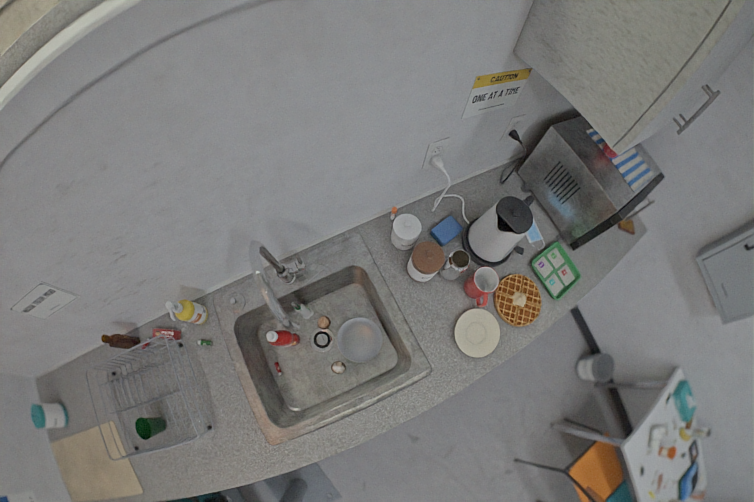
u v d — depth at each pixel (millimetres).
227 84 329
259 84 357
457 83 546
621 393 1369
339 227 910
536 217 972
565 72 420
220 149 422
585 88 399
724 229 580
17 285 305
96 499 446
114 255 463
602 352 1504
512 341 796
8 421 334
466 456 1369
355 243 905
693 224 730
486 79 566
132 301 642
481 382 1554
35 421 416
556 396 1501
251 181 530
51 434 512
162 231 501
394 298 842
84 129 239
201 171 437
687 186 713
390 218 947
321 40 339
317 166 594
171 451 608
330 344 941
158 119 309
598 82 366
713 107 473
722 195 557
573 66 397
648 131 370
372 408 716
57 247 338
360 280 985
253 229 679
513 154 1057
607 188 693
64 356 639
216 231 605
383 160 693
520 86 642
